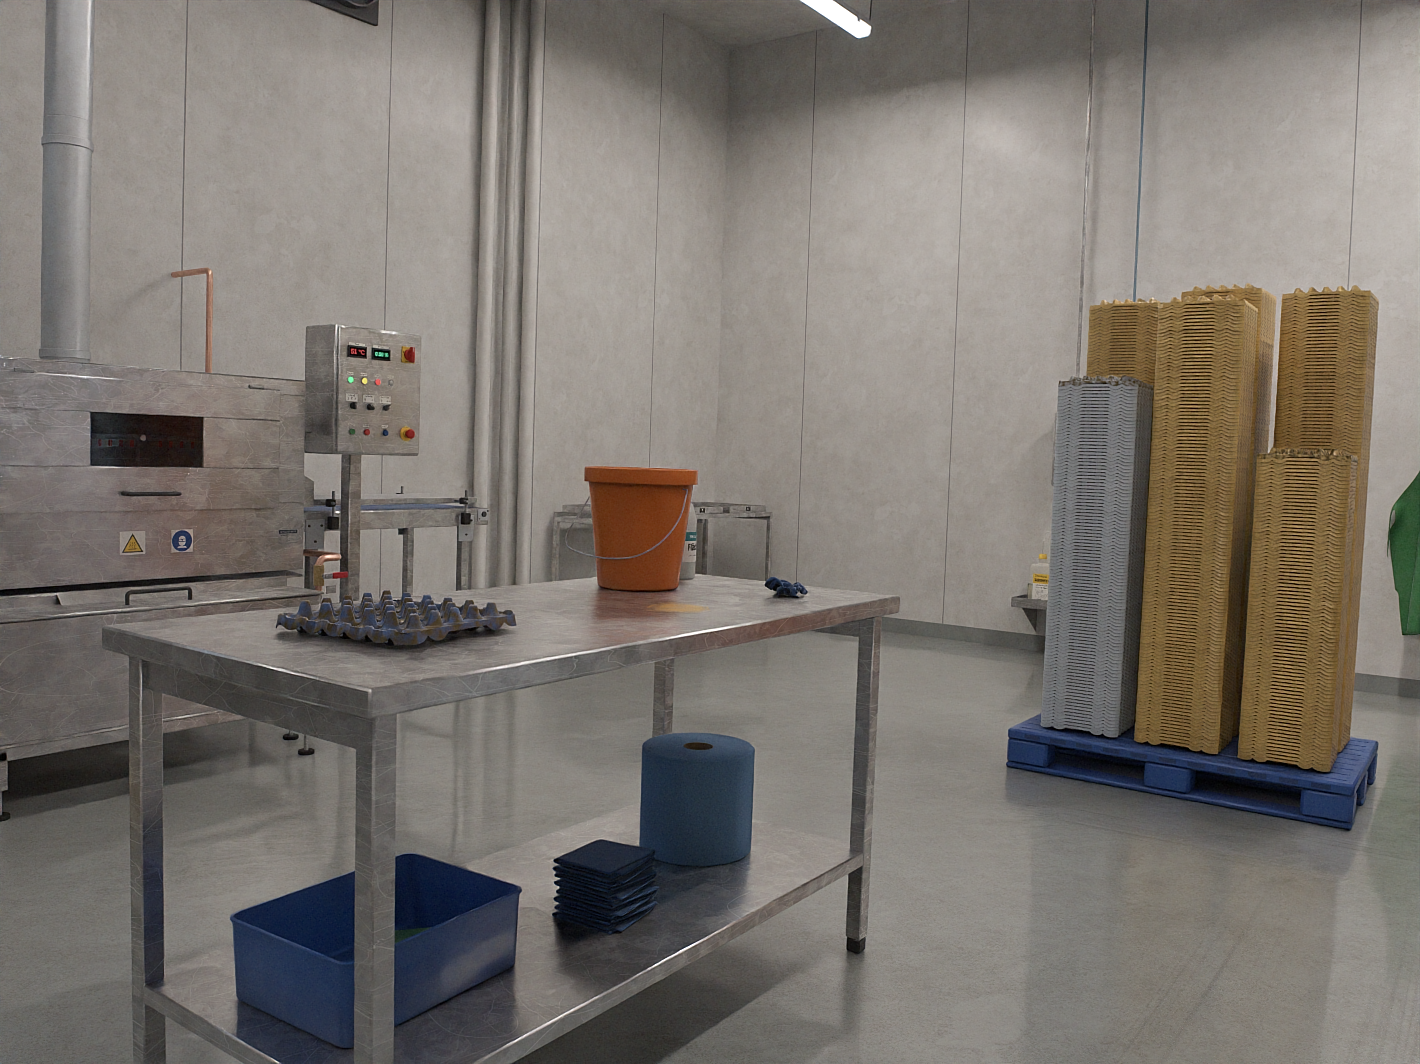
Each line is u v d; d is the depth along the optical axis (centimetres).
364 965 151.9
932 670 642.7
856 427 795.0
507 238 668.6
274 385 427.5
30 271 462.7
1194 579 407.1
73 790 368.7
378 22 593.5
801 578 824.6
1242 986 255.5
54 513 365.0
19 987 234.5
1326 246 620.8
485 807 369.3
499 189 670.6
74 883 291.6
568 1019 184.4
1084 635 429.6
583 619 211.5
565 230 718.0
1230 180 648.6
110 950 254.1
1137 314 447.4
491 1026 178.8
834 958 265.4
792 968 259.4
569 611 221.4
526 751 440.3
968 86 739.3
